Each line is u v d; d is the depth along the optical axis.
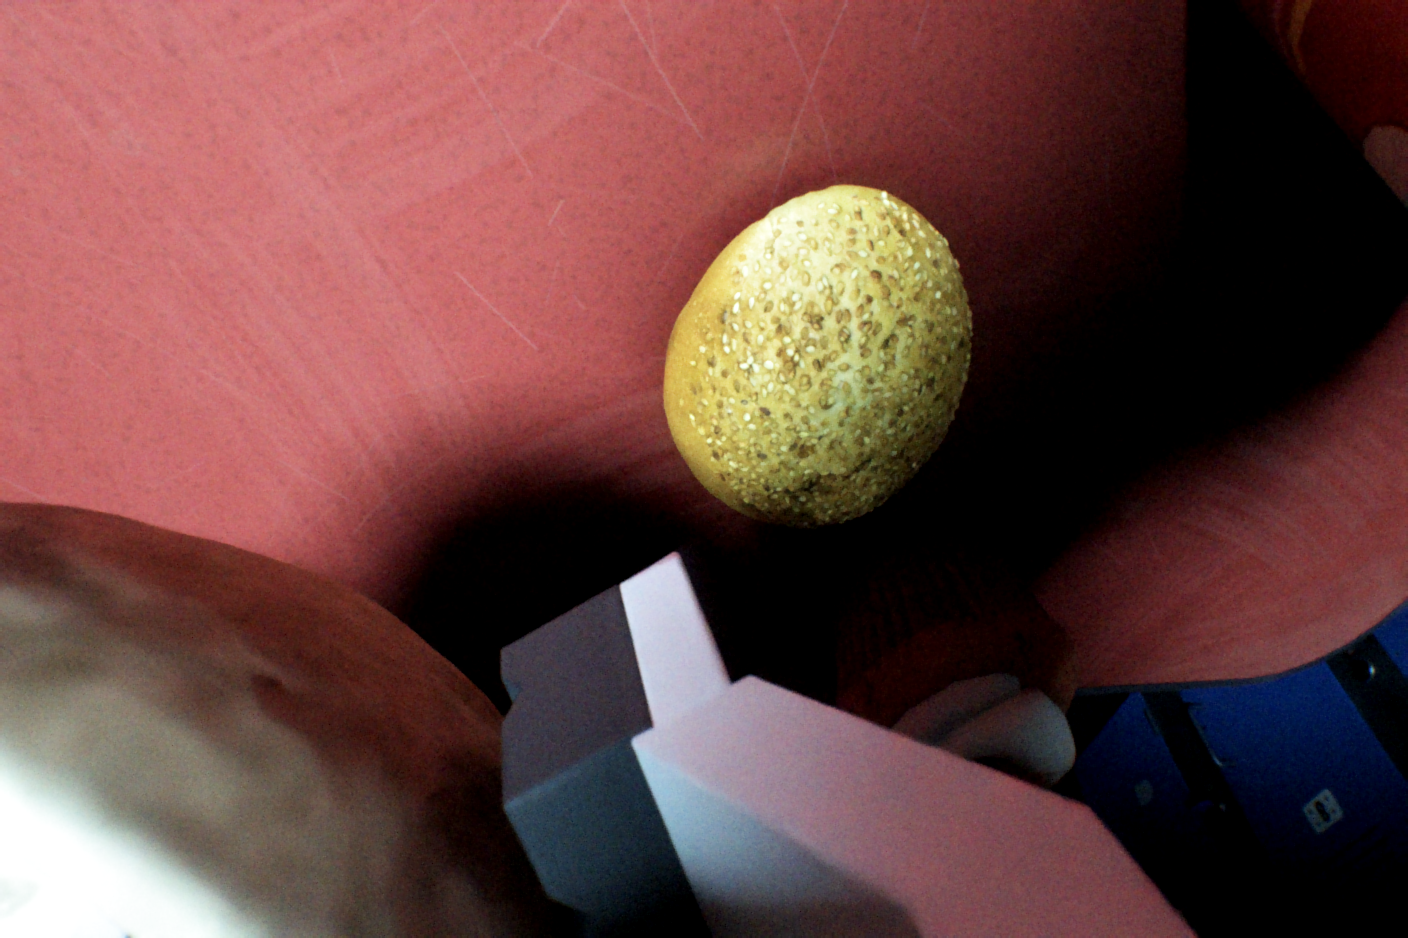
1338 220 0.202
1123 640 0.314
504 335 0.185
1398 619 1.180
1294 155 0.188
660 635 0.051
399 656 0.062
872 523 0.246
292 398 0.186
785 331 0.159
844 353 0.159
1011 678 0.209
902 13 0.154
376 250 0.167
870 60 0.159
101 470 0.190
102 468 0.190
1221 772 1.485
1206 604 0.307
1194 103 0.176
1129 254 0.198
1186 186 0.189
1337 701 1.268
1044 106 0.171
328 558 0.219
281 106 0.147
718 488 0.189
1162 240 0.197
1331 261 0.210
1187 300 0.210
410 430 0.197
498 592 0.239
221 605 0.050
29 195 0.150
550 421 0.202
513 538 0.226
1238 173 0.189
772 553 0.247
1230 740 1.462
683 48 0.152
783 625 0.271
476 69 0.148
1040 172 0.180
